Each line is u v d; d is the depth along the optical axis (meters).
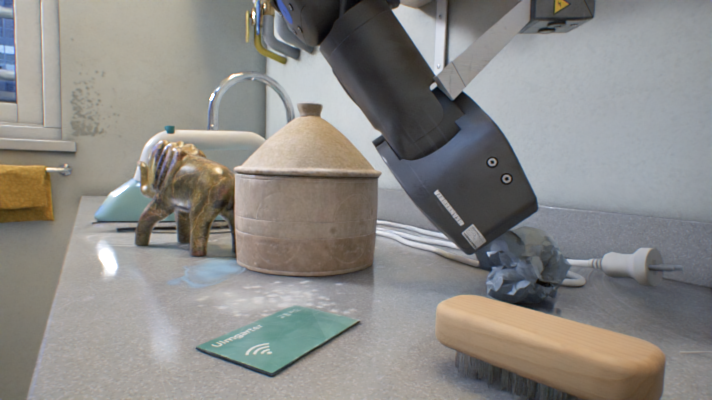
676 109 0.419
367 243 0.418
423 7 0.735
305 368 0.211
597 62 0.484
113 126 1.178
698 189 0.405
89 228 0.616
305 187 0.375
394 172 0.320
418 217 0.734
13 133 1.084
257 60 1.378
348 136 0.957
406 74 0.314
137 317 0.273
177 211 0.507
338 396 0.186
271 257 0.386
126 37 1.178
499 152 0.293
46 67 1.109
